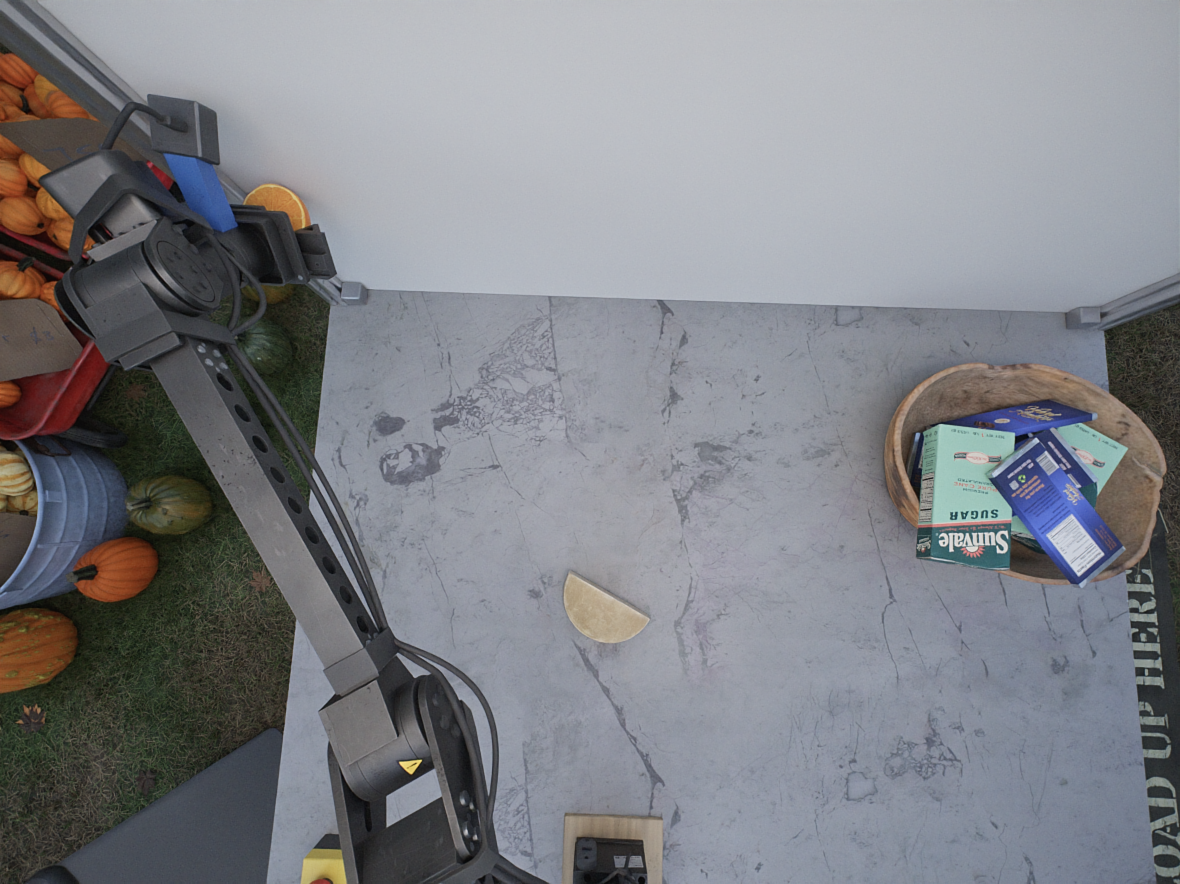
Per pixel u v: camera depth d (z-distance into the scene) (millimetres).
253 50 401
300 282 532
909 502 676
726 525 775
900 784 729
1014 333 811
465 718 390
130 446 1572
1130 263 664
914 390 695
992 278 714
